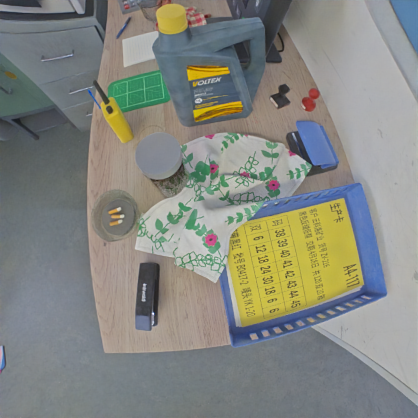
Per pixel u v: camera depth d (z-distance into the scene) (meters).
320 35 0.490
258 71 0.413
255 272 0.451
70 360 1.040
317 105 0.566
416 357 0.359
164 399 0.997
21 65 0.800
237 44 0.602
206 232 0.422
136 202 0.496
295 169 0.509
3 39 0.714
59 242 1.215
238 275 0.449
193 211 0.457
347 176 0.514
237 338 0.400
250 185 0.481
